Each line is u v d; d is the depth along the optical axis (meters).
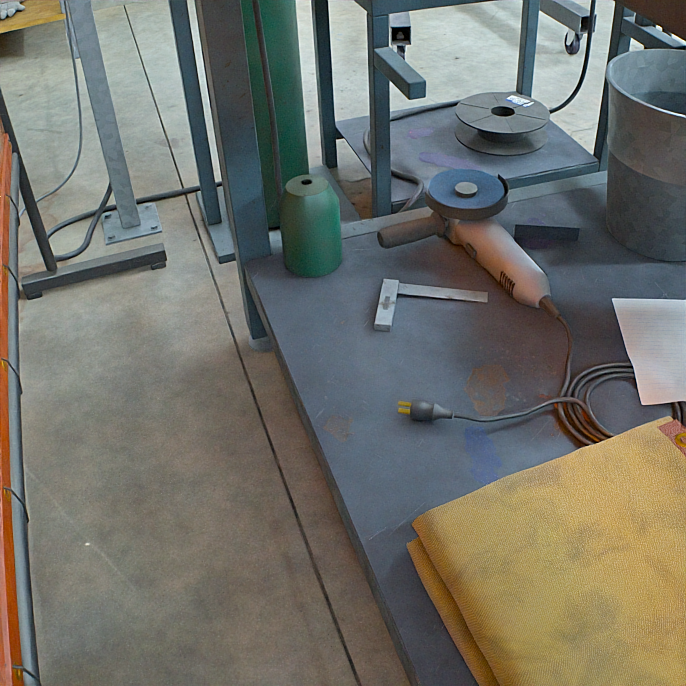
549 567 0.707
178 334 1.378
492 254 1.108
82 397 1.273
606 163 1.574
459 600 0.705
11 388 0.853
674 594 0.682
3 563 0.629
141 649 0.940
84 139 1.965
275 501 1.105
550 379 0.988
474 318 1.080
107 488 1.132
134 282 1.497
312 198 1.082
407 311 1.097
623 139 1.072
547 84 2.087
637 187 1.095
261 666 0.921
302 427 1.206
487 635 0.667
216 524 1.079
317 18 1.532
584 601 0.679
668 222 1.103
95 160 1.874
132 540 1.063
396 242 1.166
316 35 1.558
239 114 1.040
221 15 0.942
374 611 0.971
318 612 0.973
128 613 0.979
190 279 1.495
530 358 1.017
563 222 1.245
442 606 0.733
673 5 0.167
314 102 2.045
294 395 1.017
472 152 1.603
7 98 2.213
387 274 1.161
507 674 0.643
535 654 0.649
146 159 1.860
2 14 2.292
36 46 2.533
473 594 0.698
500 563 0.715
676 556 0.706
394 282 1.125
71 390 1.286
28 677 0.600
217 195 1.554
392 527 0.836
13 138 1.265
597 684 0.622
